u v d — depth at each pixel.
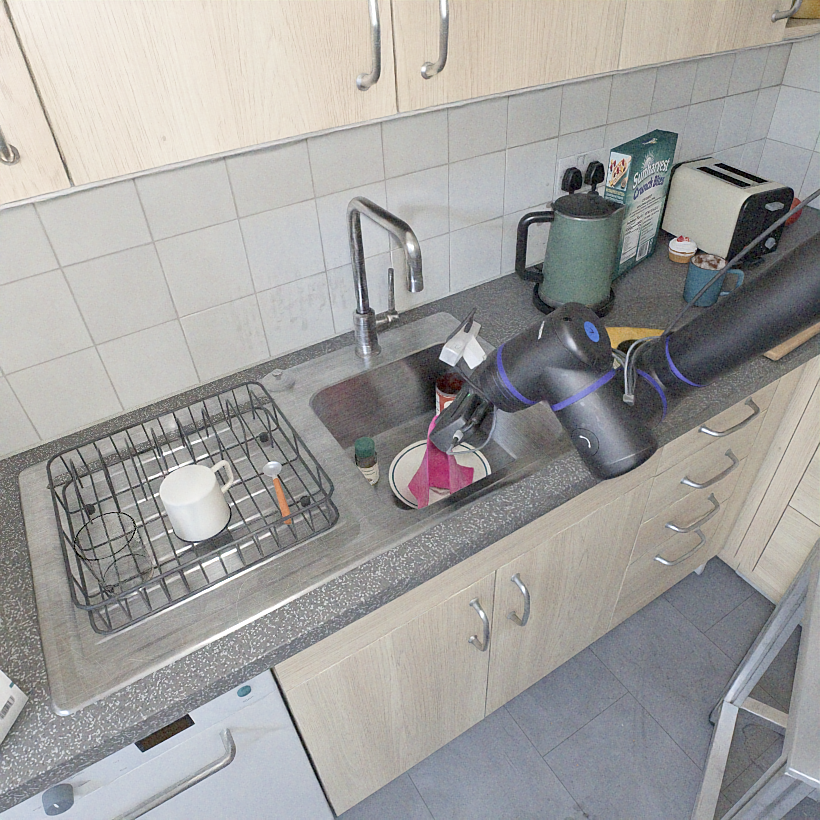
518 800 1.403
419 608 0.983
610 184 1.322
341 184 1.141
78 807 0.786
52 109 0.580
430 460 1.175
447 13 0.692
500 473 0.977
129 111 0.617
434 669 1.140
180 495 0.845
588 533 1.181
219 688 0.747
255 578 0.852
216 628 0.785
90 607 0.734
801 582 1.104
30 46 0.544
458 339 0.884
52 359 1.028
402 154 1.175
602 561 1.300
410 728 1.234
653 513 1.311
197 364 1.182
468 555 0.897
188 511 0.842
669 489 1.287
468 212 1.337
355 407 1.239
